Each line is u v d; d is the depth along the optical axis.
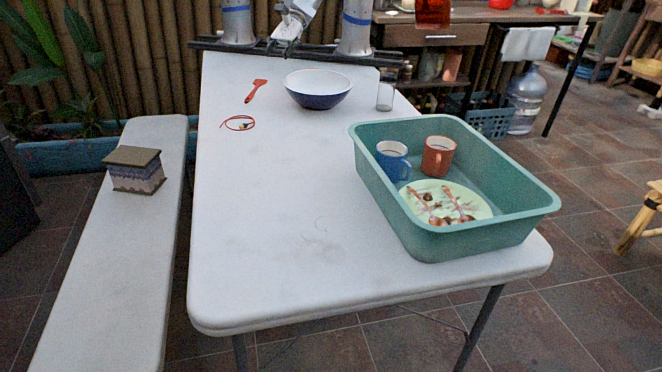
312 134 1.137
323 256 0.737
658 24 3.555
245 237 0.769
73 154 2.076
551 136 2.818
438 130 1.034
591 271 1.732
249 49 1.708
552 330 1.471
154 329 0.919
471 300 1.569
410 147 1.035
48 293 1.499
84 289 1.003
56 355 0.855
